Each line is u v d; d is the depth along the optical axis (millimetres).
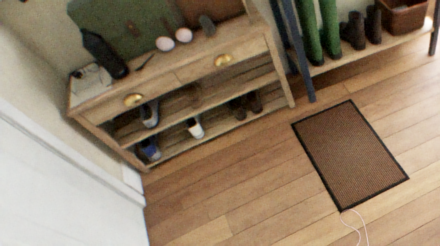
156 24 1120
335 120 1621
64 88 1166
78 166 1068
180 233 1362
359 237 1328
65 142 1044
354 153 1520
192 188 1468
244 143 1581
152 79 1151
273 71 1496
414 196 1409
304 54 1404
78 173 1055
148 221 1395
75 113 1069
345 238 1327
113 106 1147
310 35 1374
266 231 1353
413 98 1686
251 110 1625
